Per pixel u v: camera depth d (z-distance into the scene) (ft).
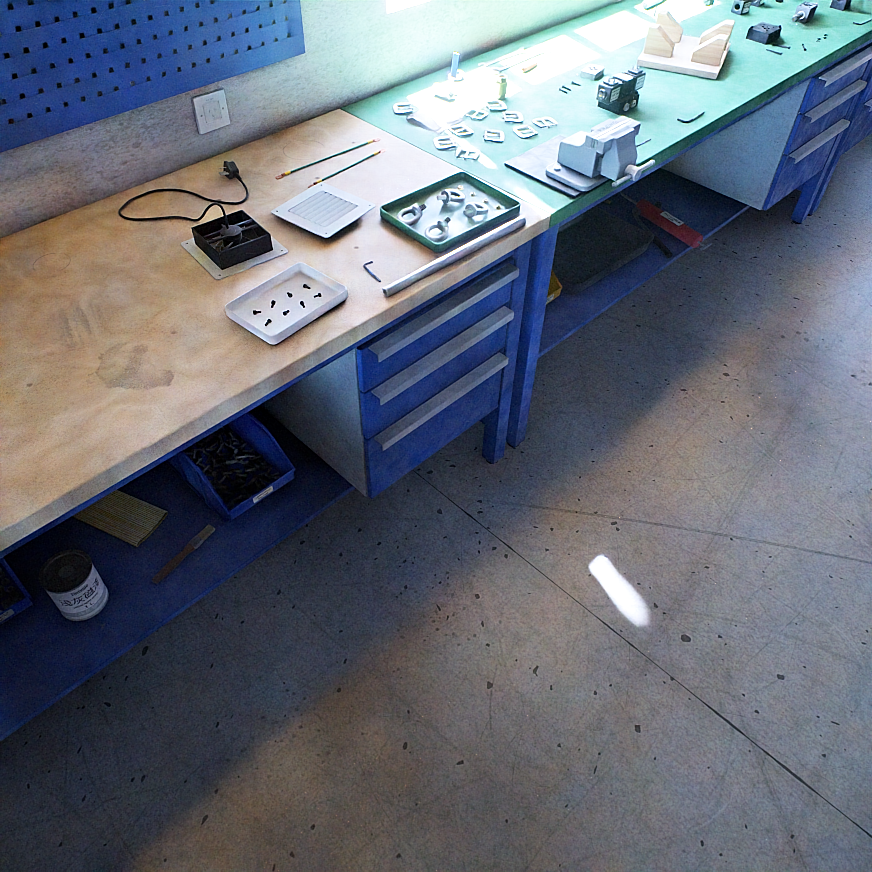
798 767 5.572
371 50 6.681
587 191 5.776
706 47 7.246
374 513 7.106
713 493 7.337
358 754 5.585
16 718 5.137
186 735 5.660
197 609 6.385
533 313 6.380
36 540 6.131
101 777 5.445
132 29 5.069
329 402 5.706
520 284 5.944
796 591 6.599
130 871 5.039
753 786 5.475
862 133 10.477
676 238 9.347
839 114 9.320
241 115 6.104
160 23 5.178
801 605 6.505
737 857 5.155
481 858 5.126
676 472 7.513
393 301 4.794
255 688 5.919
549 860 5.124
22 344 4.453
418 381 5.657
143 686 5.915
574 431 7.876
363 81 6.804
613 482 7.412
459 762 5.558
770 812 5.356
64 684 5.306
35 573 5.919
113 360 4.369
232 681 5.955
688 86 7.147
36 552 6.053
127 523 6.237
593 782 5.476
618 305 9.363
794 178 9.415
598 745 5.659
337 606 6.426
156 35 5.207
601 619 6.381
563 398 8.212
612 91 6.515
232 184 5.762
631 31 8.109
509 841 5.201
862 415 8.107
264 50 5.848
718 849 5.187
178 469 6.591
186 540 6.155
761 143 8.894
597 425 7.941
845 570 6.756
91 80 5.058
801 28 8.253
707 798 5.414
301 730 5.700
